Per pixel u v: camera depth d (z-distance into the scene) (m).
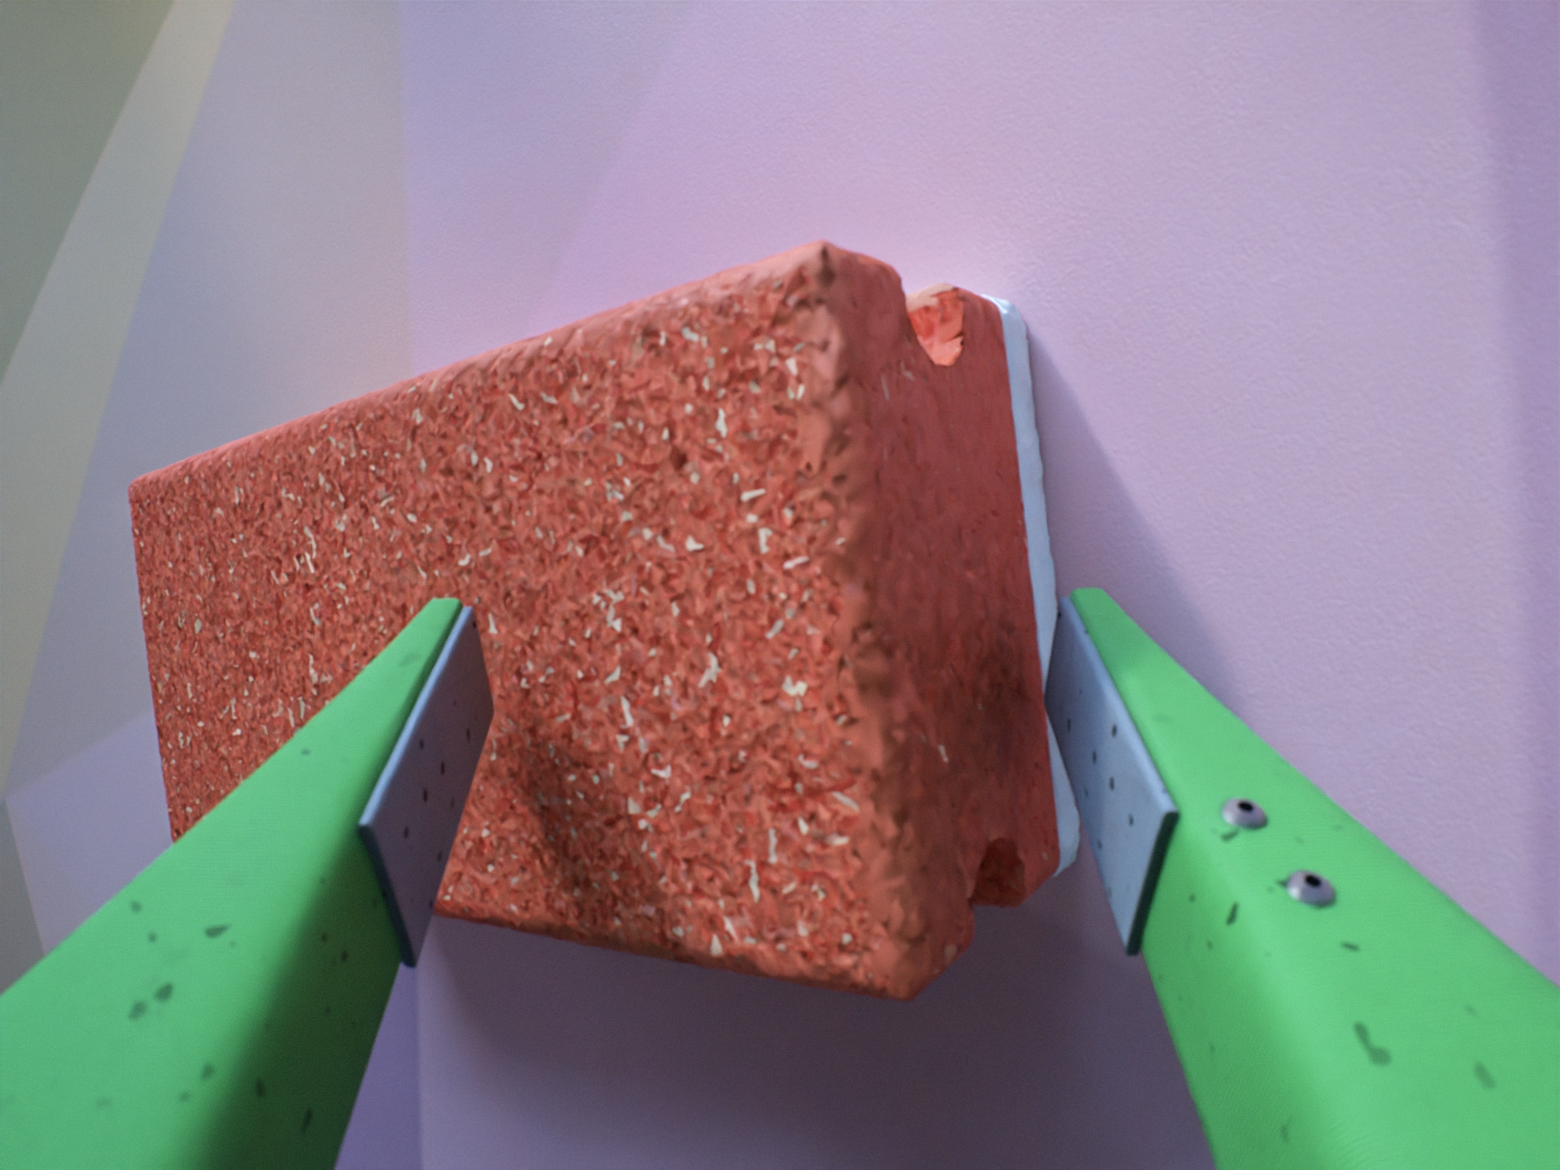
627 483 0.103
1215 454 0.112
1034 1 0.120
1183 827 0.077
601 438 0.104
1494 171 0.094
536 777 0.114
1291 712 0.110
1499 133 0.094
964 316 0.109
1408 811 0.103
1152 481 0.117
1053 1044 0.129
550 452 0.109
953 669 0.100
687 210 0.153
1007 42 0.122
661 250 0.156
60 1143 0.053
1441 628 0.101
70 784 0.320
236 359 0.234
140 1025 0.060
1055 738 0.109
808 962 0.094
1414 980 0.062
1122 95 0.115
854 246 0.137
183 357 0.249
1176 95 0.111
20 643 0.338
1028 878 0.110
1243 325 0.109
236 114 0.227
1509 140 0.093
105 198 0.272
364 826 0.078
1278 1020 0.062
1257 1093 0.063
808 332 0.089
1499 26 0.093
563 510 0.108
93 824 0.311
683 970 0.165
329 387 0.211
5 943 0.383
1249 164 0.108
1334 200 0.103
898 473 0.094
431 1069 0.211
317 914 0.071
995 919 0.132
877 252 0.135
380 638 0.130
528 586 0.113
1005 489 0.114
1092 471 0.121
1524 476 0.095
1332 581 0.106
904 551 0.094
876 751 0.090
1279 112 0.105
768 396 0.092
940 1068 0.139
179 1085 0.057
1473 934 0.065
